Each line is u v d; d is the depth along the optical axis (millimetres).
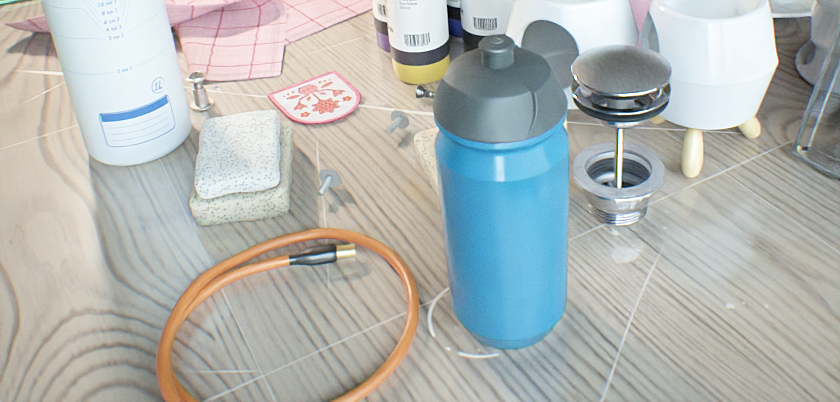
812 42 756
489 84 466
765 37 626
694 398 502
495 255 497
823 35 743
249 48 894
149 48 702
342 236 634
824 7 741
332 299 589
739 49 617
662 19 636
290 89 821
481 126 463
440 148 495
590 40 655
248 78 846
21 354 568
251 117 713
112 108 706
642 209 629
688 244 610
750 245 605
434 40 797
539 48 745
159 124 728
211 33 923
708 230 620
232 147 679
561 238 512
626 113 572
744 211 635
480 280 511
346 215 663
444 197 503
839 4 724
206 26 938
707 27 615
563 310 543
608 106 604
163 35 715
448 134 477
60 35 683
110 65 689
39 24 925
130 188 711
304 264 613
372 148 735
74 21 671
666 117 664
